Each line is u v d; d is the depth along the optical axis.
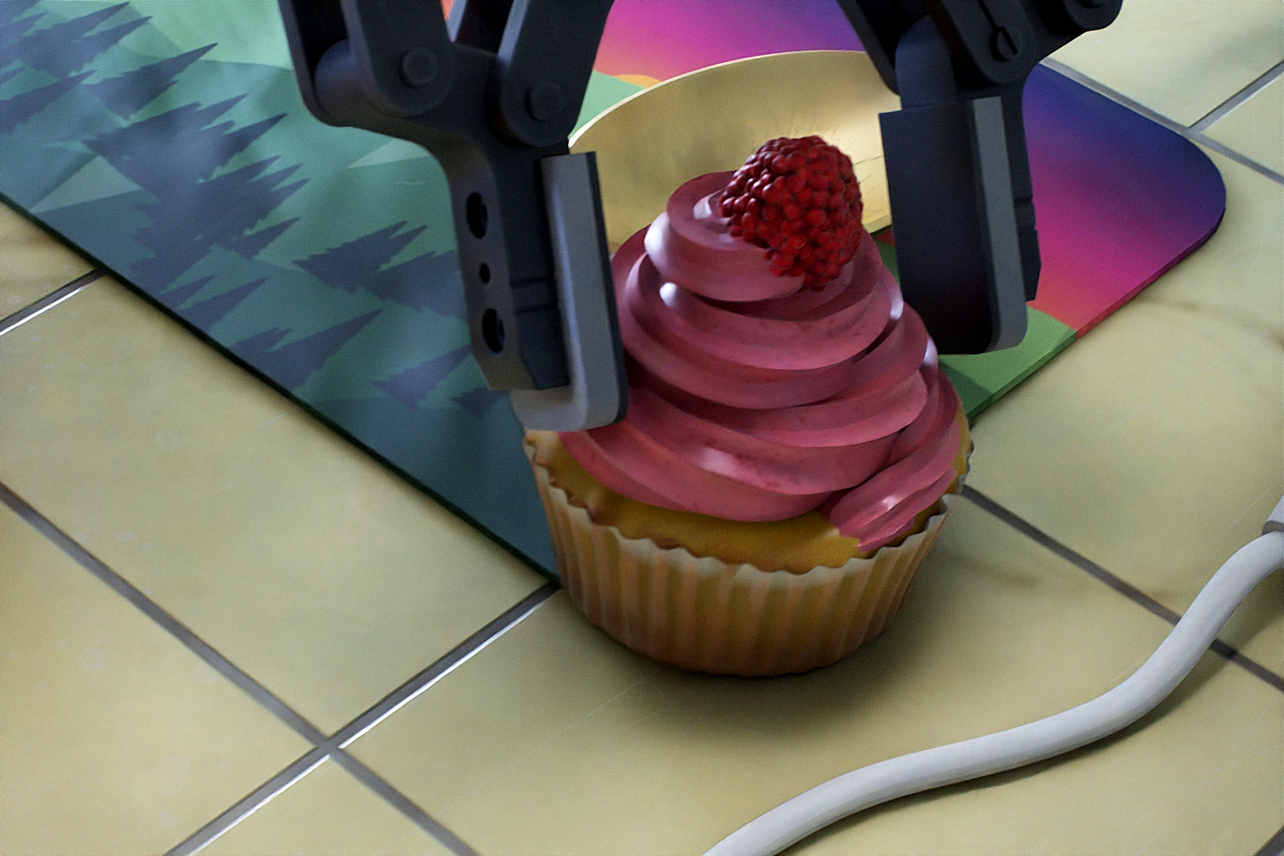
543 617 0.432
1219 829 0.405
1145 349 0.485
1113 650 0.431
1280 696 0.425
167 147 0.514
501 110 0.380
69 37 0.539
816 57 0.512
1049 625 0.435
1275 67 0.551
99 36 0.540
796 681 0.424
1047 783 0.411
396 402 0.464
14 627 0.426
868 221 0.495
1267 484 0.461
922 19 0.437
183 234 0.495
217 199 0.503
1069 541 0.449
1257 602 0.440
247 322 0.478
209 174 0.508
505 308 0.389
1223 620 0.422
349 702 0.417
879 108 0.513
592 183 0.388
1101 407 0.473
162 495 0.449
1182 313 0.493
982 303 0.424
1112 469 0.462
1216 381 0.480
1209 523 0.453
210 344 0.476
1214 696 0.425
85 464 0.453
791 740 0.415
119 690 0.417
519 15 0.382
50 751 0.408
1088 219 0.509
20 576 0.434
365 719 0.415
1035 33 0.431
